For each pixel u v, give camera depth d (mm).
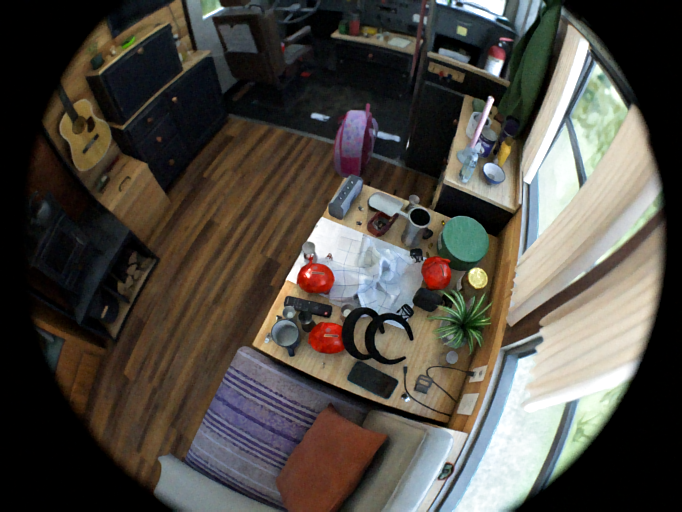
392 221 1037
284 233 1800
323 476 558
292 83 2298
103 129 1241
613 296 282
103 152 1310
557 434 321
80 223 1356
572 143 691
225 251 1733
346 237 1108
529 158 906
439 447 487
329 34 2644
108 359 1319
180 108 1688
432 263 937
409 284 1022
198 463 768
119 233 1326
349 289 989
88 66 964
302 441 806
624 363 186
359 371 867
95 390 1184
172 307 1542
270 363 1026
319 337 839
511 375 654
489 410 611
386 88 2437
